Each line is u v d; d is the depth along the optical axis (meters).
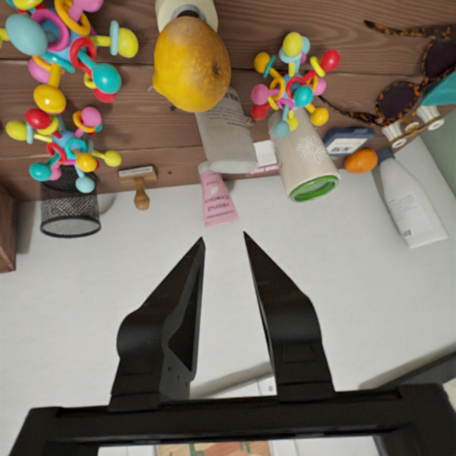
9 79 0.245
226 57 0.212
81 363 0.386
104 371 0.389
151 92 0.299
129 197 0.497
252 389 0.412
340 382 0.468
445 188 0.734
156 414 0.083
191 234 0.501
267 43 0.276
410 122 0.487
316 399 0.079
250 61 0.292
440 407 0.073
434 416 0.072
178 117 0.347
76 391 0.372
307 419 0.076
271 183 0.592
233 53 0.277
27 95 0.264
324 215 0.595
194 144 0.411
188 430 0.078
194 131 0.382
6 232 0.374
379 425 0.074
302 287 0.517
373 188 0.665
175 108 0.330
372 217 0.628
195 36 0.192
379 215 0.636
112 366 0.394
